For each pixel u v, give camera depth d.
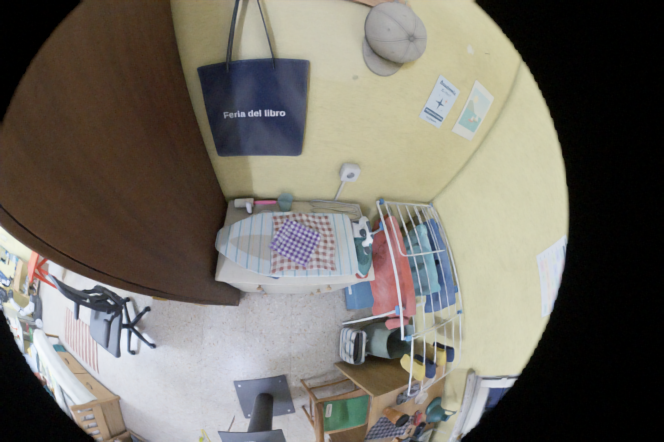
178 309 1.243
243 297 1.354
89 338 0.771
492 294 0.280
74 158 0.111
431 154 0.558
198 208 0.595
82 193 0.138
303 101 0.429
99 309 0.581
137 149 0.258
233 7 0.190
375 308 0.770
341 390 0.844
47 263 1.044
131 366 0.788
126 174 0.238
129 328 0.953
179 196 0.458
